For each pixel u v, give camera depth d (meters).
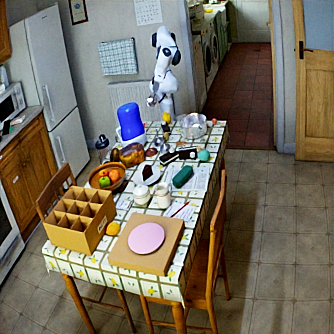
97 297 2.282
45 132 3.088
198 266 1.765
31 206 2.906
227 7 6.781
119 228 1.621
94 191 1.732
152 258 1.399
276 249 2.349
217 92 4.924
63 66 3.264
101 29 3.380
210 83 5.115
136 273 1.411
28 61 2.828
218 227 1.437
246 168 3.247
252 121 4.008
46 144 3.109
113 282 1.491
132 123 2.178
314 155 3.080
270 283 2.117
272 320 1.878
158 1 3.042
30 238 2.929
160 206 1.708
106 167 2.040
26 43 2.739
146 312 1.762
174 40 2.539
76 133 3.572
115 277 1.466
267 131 3.753
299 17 2.529
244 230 2.581
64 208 1.731
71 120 3.469
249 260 2.326
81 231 1.587
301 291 1.990
